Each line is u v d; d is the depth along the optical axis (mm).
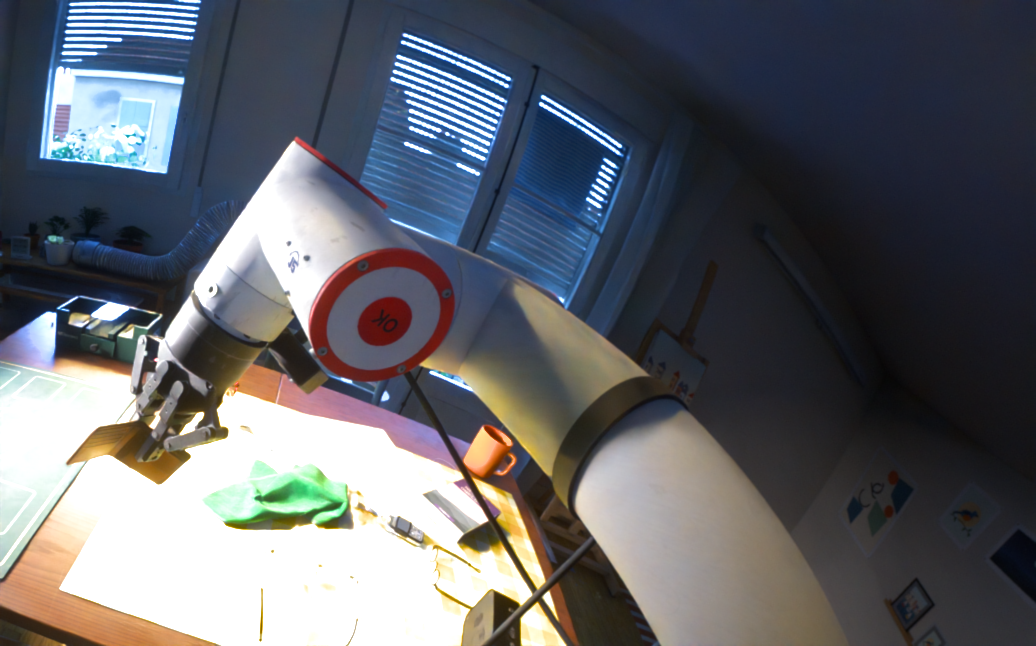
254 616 572
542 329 184
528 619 650
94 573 578
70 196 2129
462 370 246
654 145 987
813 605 61
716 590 98
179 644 529
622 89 882
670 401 131
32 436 748
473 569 711
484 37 1047
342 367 236
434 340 220
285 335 399
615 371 150
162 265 1954
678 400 132
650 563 128
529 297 199
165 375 410
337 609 602
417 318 209
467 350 230
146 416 463
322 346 225
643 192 1184
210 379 373
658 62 589
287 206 242
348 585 636
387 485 832
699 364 1374
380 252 180
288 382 1067
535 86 1097
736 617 88
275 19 1309
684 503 114
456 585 675
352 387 1333
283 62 1451
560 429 172
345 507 723
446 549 734
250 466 781
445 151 1485
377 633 583
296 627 571
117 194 2075
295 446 863
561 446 171
